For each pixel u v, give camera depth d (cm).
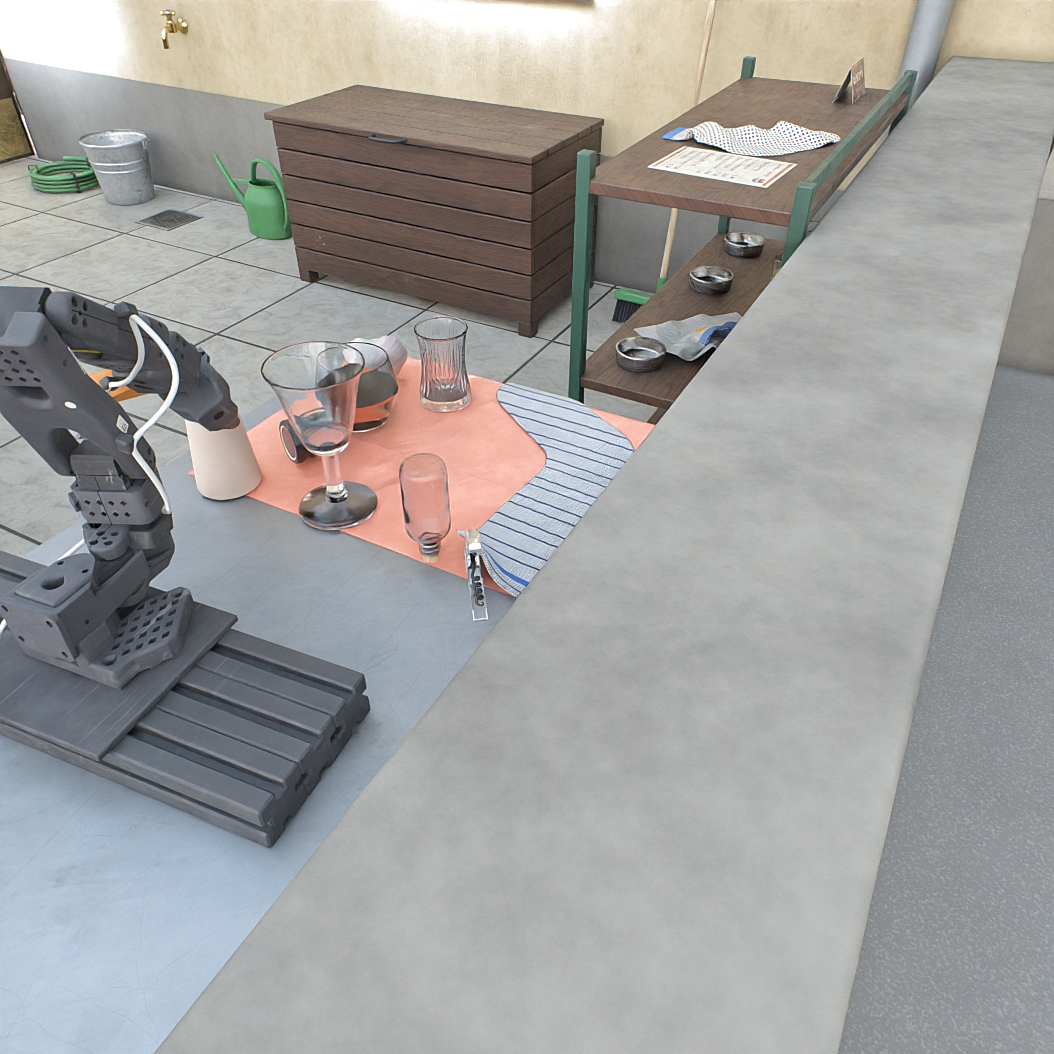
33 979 47.2
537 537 76.6
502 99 299.6
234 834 53.9
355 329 287.9
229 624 62.2
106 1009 46.0
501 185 256.5
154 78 371.8
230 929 49.2
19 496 212.7
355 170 279.6
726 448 81.1
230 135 368.4
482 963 43.5
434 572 73.5
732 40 254.8
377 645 66.7
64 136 419.8
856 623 62.7
